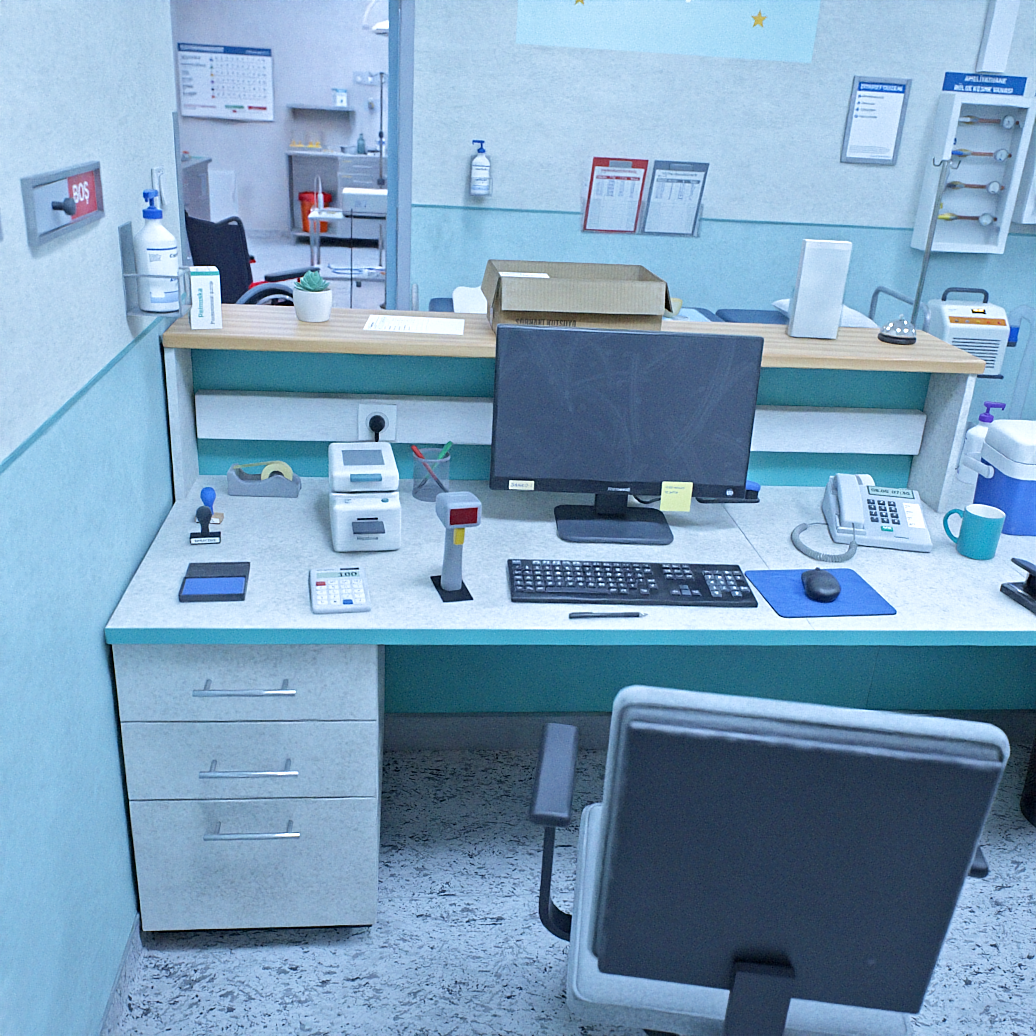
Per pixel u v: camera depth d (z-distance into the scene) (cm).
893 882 116.9
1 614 126.3
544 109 411.8
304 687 177.2
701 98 415.9
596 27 401.9
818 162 430.1
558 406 204.5
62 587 148.9
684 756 112.2
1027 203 432.5
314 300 216.8
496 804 246.2
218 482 228.4
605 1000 139.4
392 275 446.6
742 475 210.8
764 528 221.8
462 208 423.2
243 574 186.6
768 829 115.5
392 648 254.4
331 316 226.0
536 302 210.5
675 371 203.5
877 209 440.1
